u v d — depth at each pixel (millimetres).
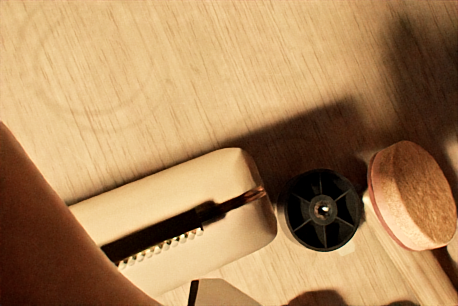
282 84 365
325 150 367
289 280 346
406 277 354
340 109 375
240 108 354
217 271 334
